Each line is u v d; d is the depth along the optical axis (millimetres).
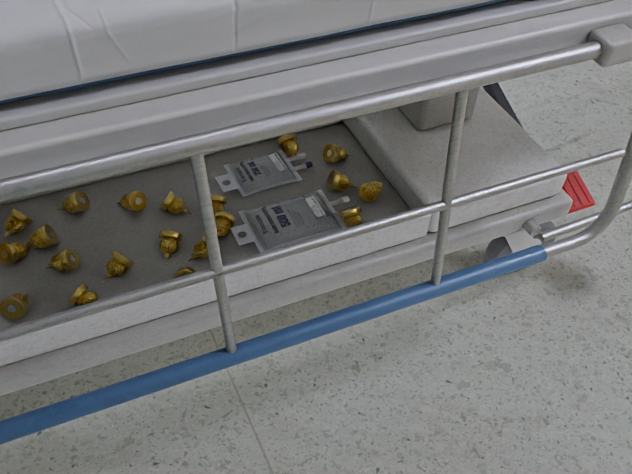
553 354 1363
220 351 929
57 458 1185
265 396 1279
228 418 1246
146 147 677
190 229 1199
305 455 1205
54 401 1256
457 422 1258
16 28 606
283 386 1294
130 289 1108
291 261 1096
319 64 752
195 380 1295
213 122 715
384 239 1157
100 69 657
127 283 1116
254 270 1075
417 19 794
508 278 1488
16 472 1167
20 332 756
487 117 1335
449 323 1403
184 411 1252
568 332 1399
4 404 1249
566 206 1285
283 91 722
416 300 1009
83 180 662
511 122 1327
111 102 682
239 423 1241
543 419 1268
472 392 1300
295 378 1306
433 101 1241
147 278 1124
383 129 1299
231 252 1167
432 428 1248
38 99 670
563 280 1489
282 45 732
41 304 1082
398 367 1330
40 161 665
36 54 616
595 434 1252
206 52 690
